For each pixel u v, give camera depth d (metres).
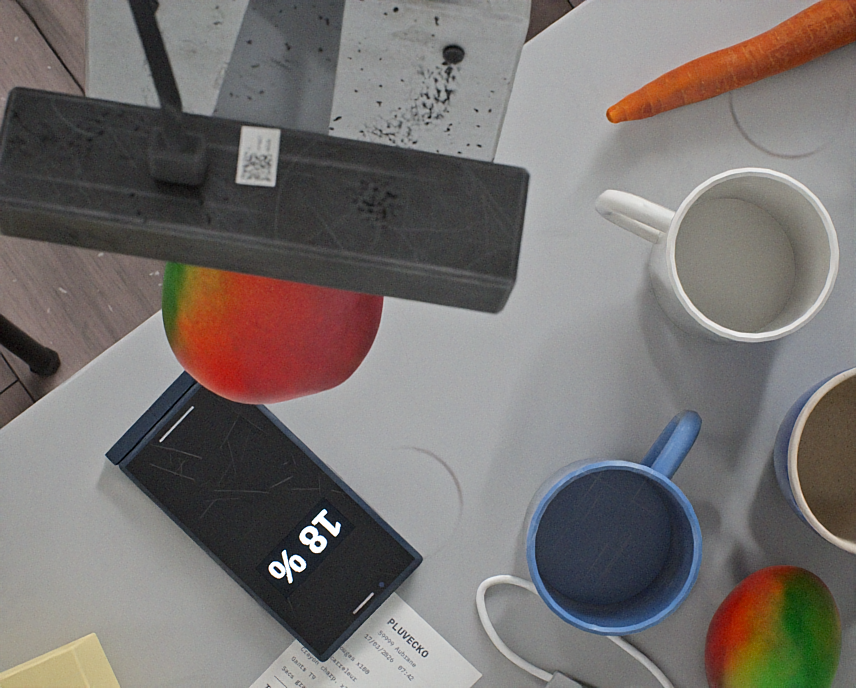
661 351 0.916
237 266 0.433
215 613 0.914
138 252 0.433
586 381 0.916
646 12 0.922
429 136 0.527
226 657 0.913
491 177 0.425
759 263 0.910
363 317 0.595
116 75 0.518
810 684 0.826
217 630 0.914
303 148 0.422
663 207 0.839
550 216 0.919
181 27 0.500
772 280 0.910
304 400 0.917
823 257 0.840
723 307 0.910
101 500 0.917
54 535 0.916
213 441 0.907
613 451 0.914
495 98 0.512
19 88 0.420
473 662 0.912
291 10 0.453
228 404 0.908
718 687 0.851
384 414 0.916
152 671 0.913
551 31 0.922
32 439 0.918
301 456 0.906
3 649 0.915
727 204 0.912
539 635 0.912
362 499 0.908
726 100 0.919
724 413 0.914
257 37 0.445
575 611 0.850
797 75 0.919
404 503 0.915
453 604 0.913
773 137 0.919
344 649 0.912
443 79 0.508
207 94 0.521
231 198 0.418
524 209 0.425
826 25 0.894
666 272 0.832
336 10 0.456
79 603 0.915
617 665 0.911
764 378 0.914
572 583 0.906
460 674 0.911
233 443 0.907
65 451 0.918
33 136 0.417
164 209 0.415
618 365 0.916
